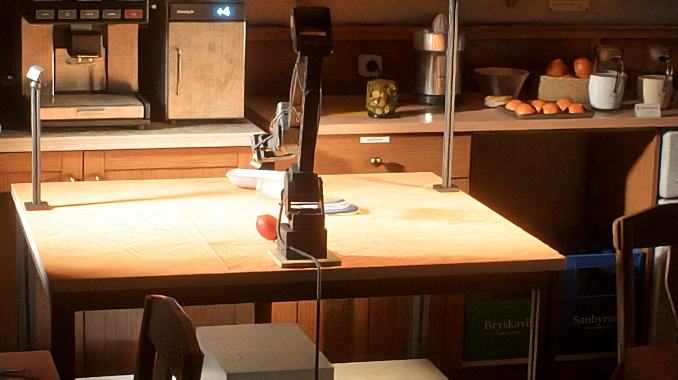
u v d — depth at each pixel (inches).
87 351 193.10
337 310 204.57
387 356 207.54
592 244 223.71
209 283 149.02
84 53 189.12
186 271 149.15
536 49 227.81
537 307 158.75
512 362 213.34
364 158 201.32
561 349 215.19
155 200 176.60
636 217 154.24
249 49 216.88
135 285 147.30
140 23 189.35
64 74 195.16
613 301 215.81
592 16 229.32
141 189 181.65
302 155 151.75
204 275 148.75
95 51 190.33
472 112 209.87
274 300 151.36
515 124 204.92
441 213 174.37
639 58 232.30
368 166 201.68
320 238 152.52
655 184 213.66
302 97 156.27
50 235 160.56
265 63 217.85
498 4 225.21
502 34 225.33
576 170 232.03
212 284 149.12
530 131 207.38
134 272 148.32
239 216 170.51
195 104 194.19
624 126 209.01
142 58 208.62
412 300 196.03
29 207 170.16
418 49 213.41
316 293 152.26
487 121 203.88
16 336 190.68
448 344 209.48
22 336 184.24
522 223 231.46
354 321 205.36
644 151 215.31
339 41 219.97
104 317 192.83
